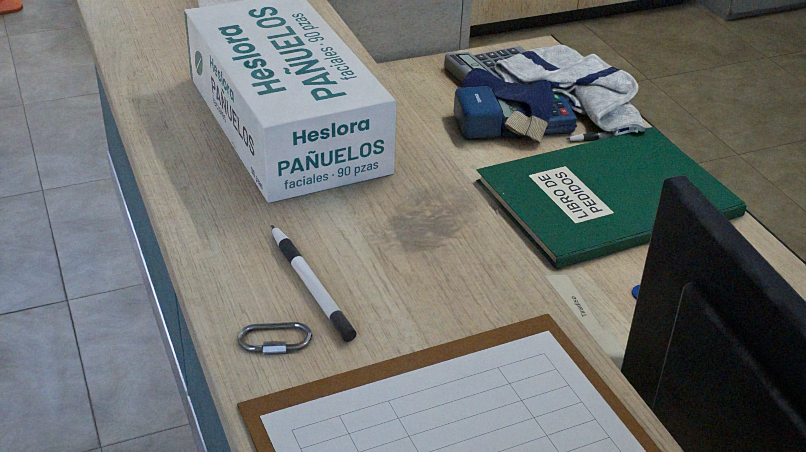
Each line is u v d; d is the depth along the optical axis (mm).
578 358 708
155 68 1016
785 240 2628
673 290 845
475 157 1506
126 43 1056
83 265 2452
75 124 2949
